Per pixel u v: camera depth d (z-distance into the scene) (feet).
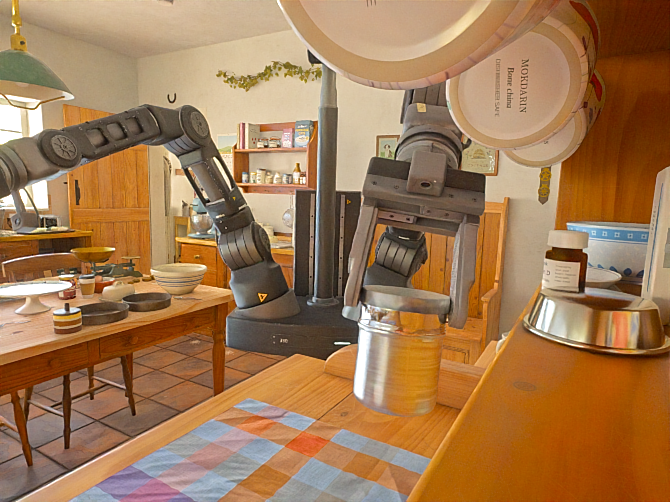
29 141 2.094
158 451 1.588
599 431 0.492
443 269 10.286
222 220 3.468
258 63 12.505
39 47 12.496
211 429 1.741
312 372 2.320
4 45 11.794
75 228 13.333
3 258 10.415
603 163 1.597
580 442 0.468
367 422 1.832
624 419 0.521
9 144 2.025
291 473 1.483
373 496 1.384
